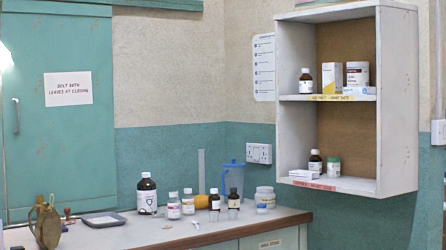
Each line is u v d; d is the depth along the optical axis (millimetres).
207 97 2687
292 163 2202
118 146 2403
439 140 1876
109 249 1808
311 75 2250
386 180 1811
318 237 2316
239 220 2205
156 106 2514
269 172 2531
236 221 2189
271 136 2509
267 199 2397
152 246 1854
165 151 2552
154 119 2510
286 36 2157
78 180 2255
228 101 2733
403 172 1869
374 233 2091
